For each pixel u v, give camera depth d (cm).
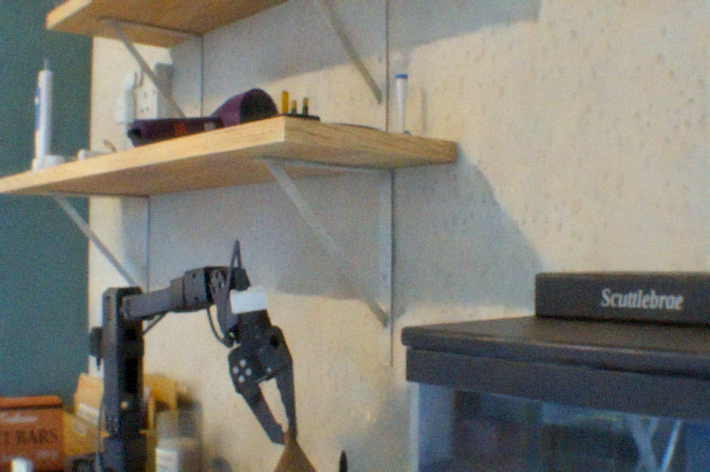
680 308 50.8
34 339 166.0
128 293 99.2
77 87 173.1
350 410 110.9
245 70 130.6
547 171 87.8
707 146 73.9
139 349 100.7
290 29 122.0
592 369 42.0
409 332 51.4
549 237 87.5
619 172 81.1
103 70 171.2
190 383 142.2
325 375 114.9
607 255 82.1
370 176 108.6
